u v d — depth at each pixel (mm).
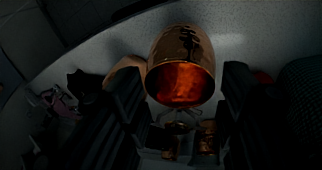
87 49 255
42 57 1031
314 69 113
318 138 58
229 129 55
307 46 130
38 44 967
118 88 52
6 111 531
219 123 70
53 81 418
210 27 178
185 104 153
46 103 742
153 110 397
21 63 759
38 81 476
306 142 79
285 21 124
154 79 169
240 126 54
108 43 235
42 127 791
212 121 360
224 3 144
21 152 565
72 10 1025
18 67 722
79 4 973
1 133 409
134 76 64
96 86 299
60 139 952
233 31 172
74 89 341
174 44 114
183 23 142
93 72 313
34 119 847
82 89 328
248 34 167
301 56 151
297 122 114
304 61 140
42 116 955
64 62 306
